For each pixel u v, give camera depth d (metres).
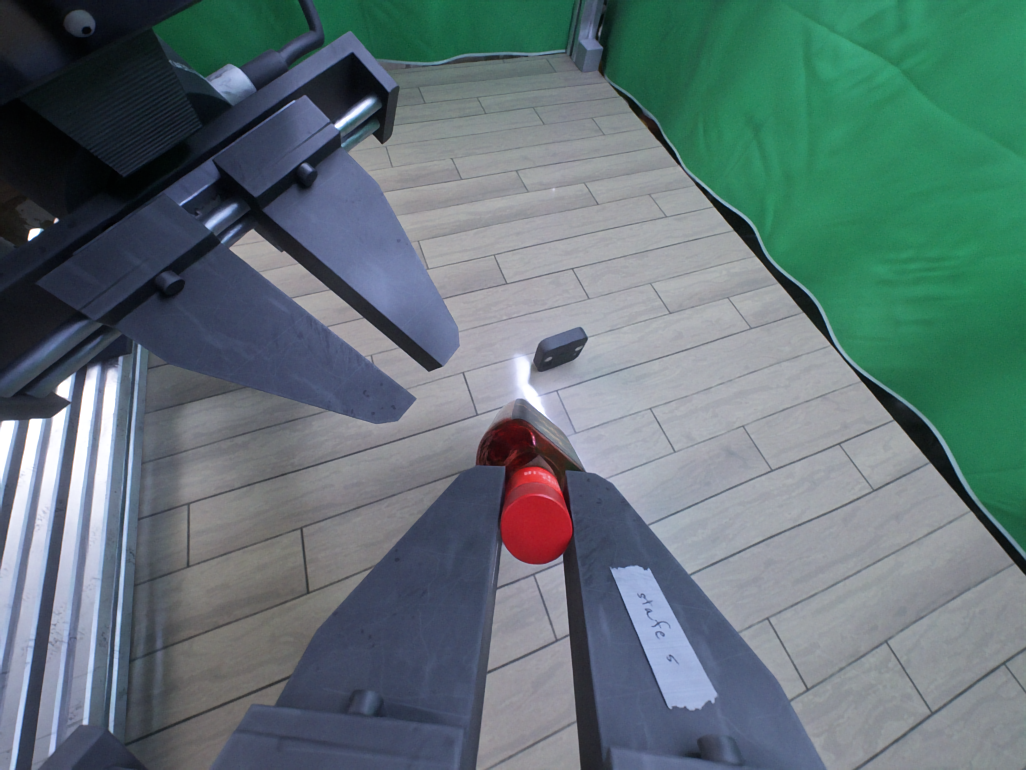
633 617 0.070
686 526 0.327
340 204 0.107
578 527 0.092
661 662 0.062
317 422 0.345
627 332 0.417
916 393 0.387
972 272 0.312
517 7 0.623
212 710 0.250
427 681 0.060
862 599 0.310
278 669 0.262
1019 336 0.305
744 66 0.440
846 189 0.385
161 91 0.073
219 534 0.298
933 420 0.386
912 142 0.328
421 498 0.321
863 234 0.388
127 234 0.081
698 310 0.439
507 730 0.256
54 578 0.259
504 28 0.646
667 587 0.076
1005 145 0.286
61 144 0.073
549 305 0.427
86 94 0.064
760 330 0.433
